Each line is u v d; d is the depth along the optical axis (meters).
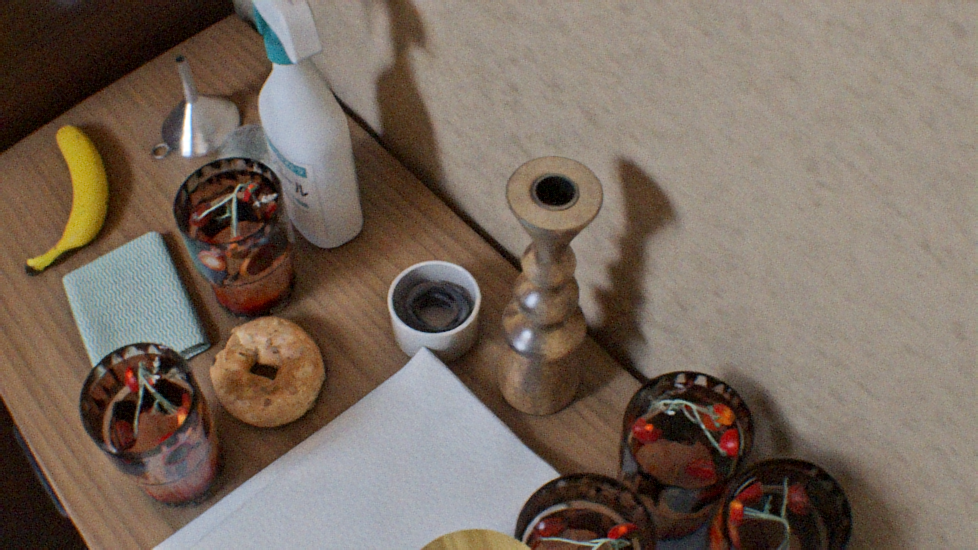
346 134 0.741
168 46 1.015
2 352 0.761
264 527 0.672
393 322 0.744
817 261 0.525
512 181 0.573
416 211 0.853
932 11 0.370
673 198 0.604
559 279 0.615
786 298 0.567
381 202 0.859
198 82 0.952
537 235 0.566
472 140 0.776
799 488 0.582
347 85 0.915
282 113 0.717
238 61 0.969
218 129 0.892
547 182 0.579
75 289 0.784
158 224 0.843
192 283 0.806
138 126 0.916
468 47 0.697
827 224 0.502
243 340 0.746
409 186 0.870
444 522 0.676
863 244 0.487
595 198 0.566
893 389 0.529
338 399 0.744
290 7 0.637
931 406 0.508
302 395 0.719
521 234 0.802
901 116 0.418
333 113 0.726
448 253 0.826
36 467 0.825
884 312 0.501
